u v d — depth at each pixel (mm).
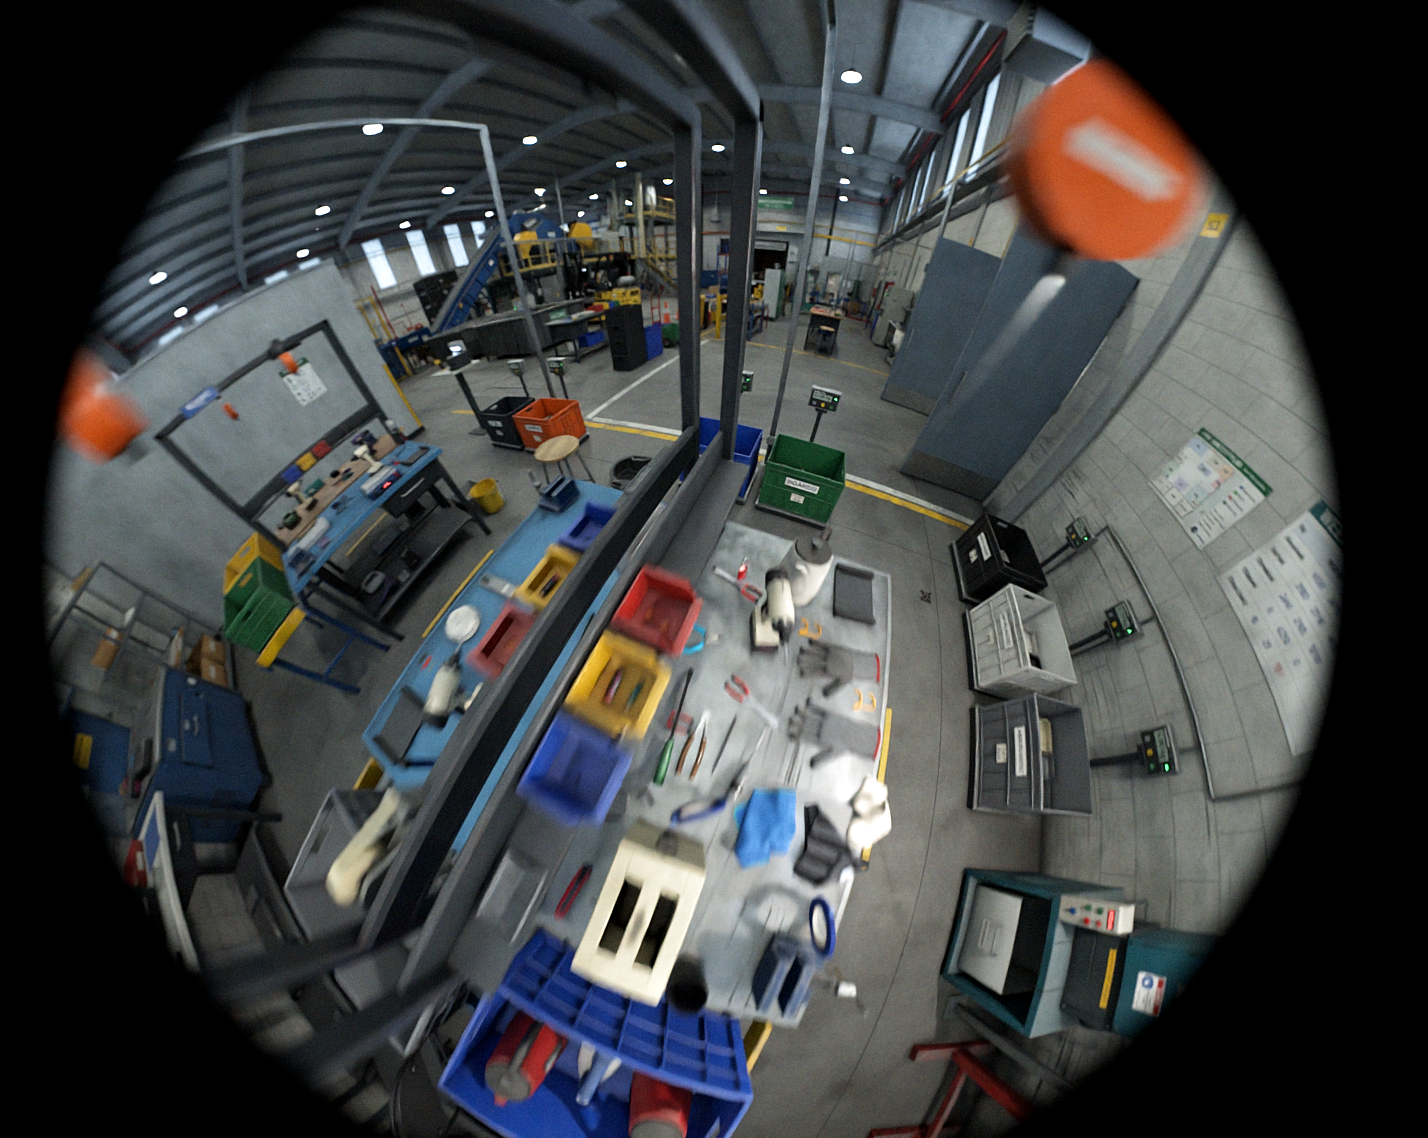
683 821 437
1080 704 917
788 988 246
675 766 588
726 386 592
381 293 8271
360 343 2278
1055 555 1337
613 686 396
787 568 756
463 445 3265
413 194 5302
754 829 482
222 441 1090
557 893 401
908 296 5450
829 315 4873
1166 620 515
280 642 787
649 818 517
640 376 4330
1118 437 878
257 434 1474
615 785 306
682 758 589
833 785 544
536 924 404
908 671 1512
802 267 1339
